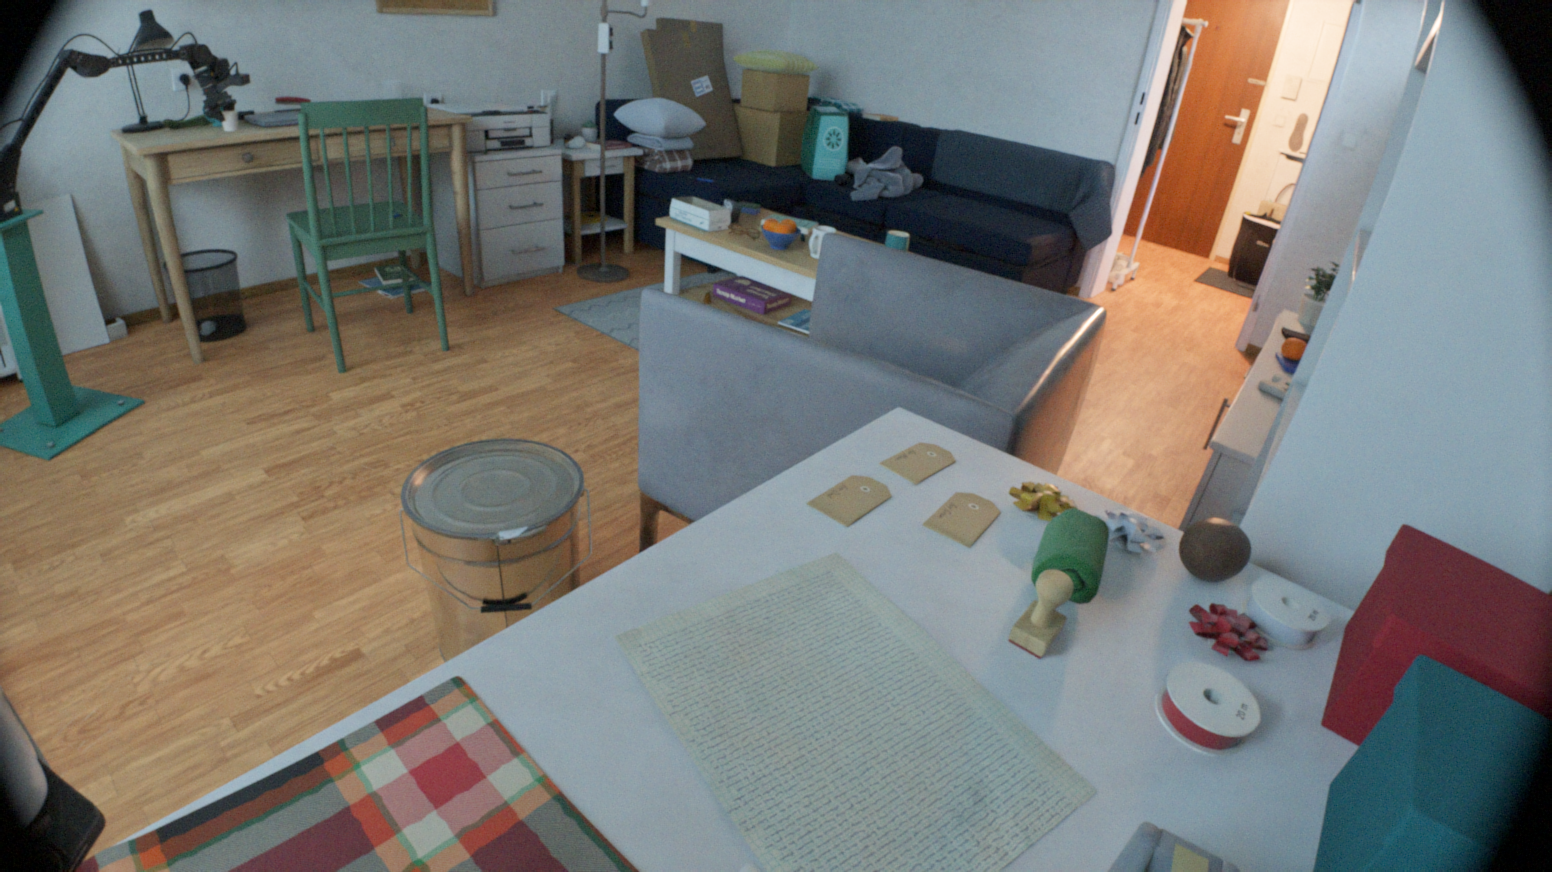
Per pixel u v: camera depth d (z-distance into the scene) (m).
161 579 1.497
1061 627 0.573
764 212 3.092
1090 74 3.671
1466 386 0.579
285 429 2.080
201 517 1.695
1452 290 0.565
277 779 0.400
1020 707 0.515
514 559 1.242
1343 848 0.379
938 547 0.671
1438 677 0.391
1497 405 0.565
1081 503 0.763
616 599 0.569
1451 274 0.562
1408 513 0.643
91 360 2.323
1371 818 0.363
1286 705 0.533
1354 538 0.684
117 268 2.483
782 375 1.154
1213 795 0.458
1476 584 0.497
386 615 1.506
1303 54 4.609
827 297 1.757
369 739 0.434
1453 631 0.445
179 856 0.348
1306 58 4.606
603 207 3.398
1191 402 2.952
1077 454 2.447
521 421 2.261
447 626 1.330
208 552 1.593
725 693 0.499
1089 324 1.357
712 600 0.578
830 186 3.882
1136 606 0.624
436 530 1.186
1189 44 5.053
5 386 2.109
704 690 0.499
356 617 1.489
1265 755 0.489
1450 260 0.559
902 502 0.730
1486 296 0.547
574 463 1.400
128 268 2.515
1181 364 3.334
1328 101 3.007
